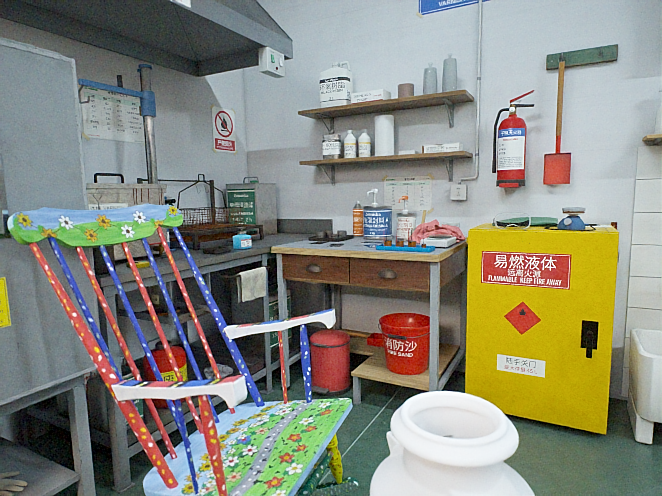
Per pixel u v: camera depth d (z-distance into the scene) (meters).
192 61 2.634
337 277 2.128
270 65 2.190
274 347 2.484
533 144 2.252
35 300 1.206
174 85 2.548
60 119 1.244
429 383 1.970
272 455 1.158
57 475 1.434
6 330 1.147
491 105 2.325
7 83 1.124
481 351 2.033
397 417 0.876
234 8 1.956
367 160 2.462
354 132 2.720
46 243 1.225
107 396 1.549
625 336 2.158
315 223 2.909
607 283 1.758
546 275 1.861
